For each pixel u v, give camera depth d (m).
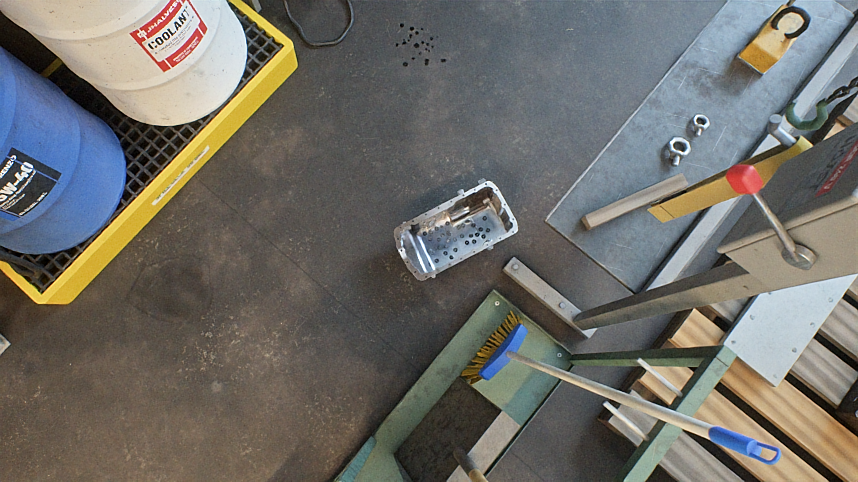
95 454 2.078
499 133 2.302
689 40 2.376
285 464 2.069
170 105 2.019
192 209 2.248
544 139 2.297
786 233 0.681
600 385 1.248
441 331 2.156
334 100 2.332
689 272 2.194
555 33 2.384
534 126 2.307
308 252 2.214
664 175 1.620
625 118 2.312
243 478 2.060
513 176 2.268
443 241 2.215
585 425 2.090
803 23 1.536
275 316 2.169
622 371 2.126
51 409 2.108
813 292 1.970
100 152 1.963
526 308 2.171
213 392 2.117
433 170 2.274
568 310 2.119
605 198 1.608
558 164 2.277
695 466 1.931
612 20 2.394
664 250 1.580
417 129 2.307
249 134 2.306
